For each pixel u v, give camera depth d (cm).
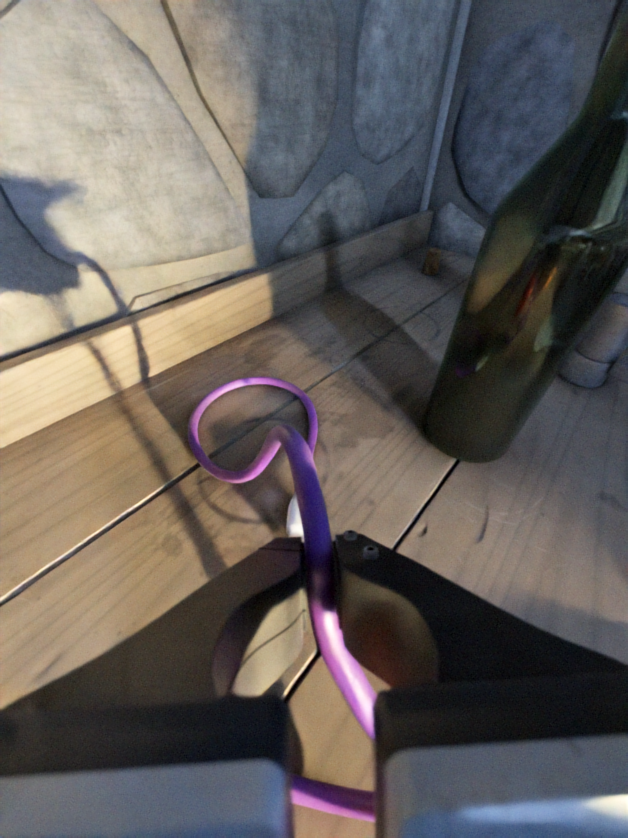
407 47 42.5
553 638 5.2
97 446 27.6
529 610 19.2
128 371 32.3
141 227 29.5
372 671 7.4
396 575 7.4
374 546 9.0
